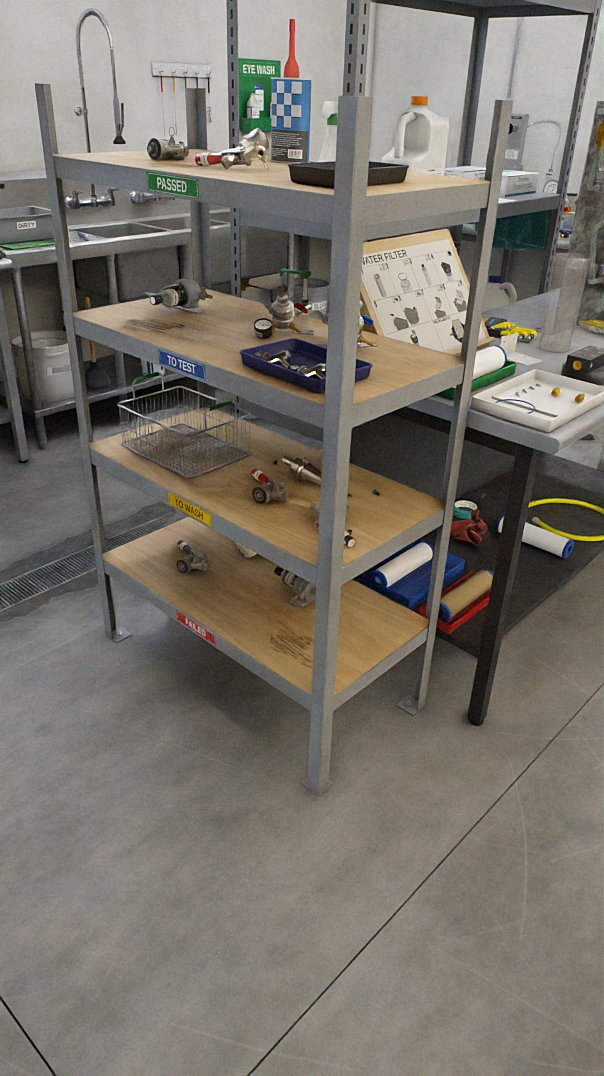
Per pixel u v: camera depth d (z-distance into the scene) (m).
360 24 1.715
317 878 1.714
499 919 1.641
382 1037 1.430
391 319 1.941
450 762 2.022
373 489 1.927
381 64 4.987
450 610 2.098
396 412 1.942
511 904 1.672
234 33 1.954
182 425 2.245
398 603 2.123
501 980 1.528
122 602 2.601
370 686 2.270
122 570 2.227
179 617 2.080
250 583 2.188
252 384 1.538
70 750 2.020
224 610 2.072
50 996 1.477
